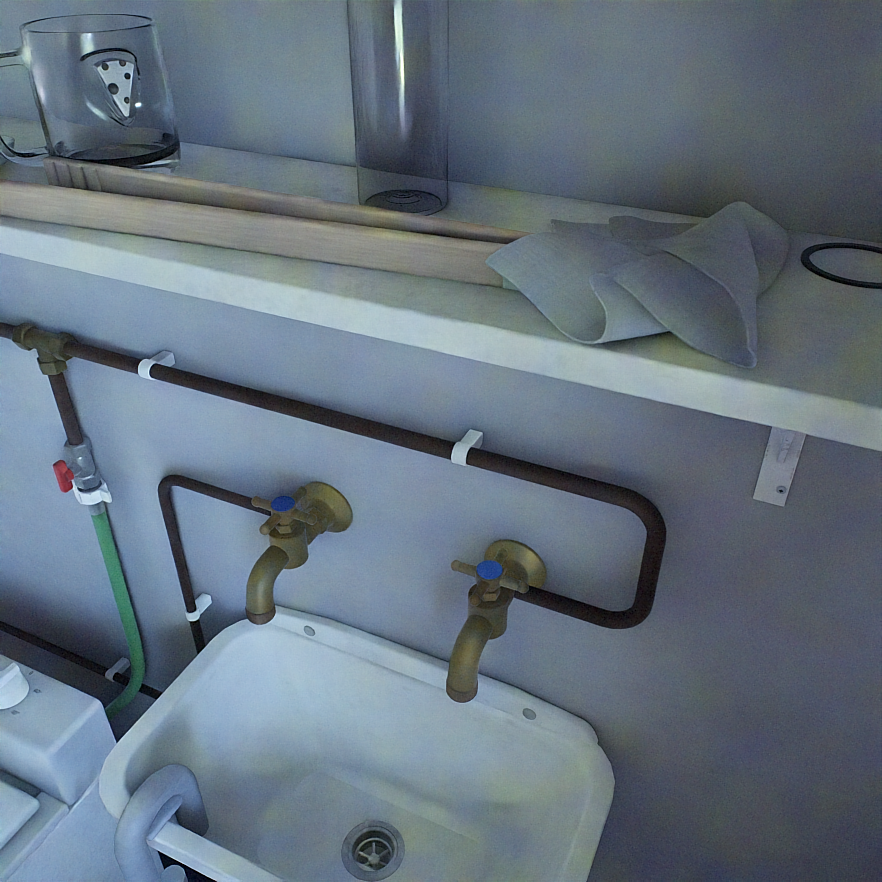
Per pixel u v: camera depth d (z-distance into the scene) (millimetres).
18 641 1306
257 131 623
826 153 469
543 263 400
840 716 676
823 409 339
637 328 370
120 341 818
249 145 633
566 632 763
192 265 450
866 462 554
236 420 806
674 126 496
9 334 832
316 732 973
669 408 596
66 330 846
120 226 483
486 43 517
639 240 428
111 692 1256
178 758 855
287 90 594
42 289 828
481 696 845
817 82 453
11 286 847
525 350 386
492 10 506
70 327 841
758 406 351
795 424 348
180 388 817
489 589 665
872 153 459
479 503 725
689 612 687
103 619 1143
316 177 579
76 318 829
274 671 956
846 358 364
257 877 703
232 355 761
